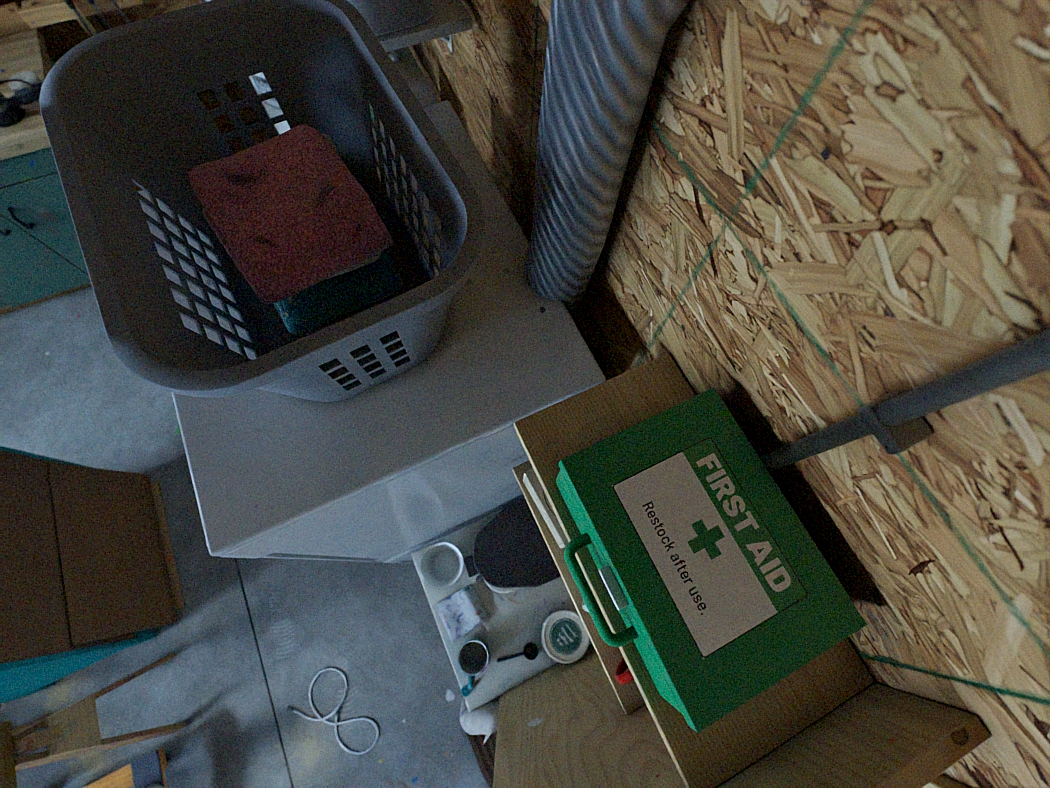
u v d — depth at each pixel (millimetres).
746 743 495
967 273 284
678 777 531
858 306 360
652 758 596
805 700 511
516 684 1280
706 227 484
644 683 510
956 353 308
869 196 320
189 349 494
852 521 458
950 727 409
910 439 339
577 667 1165
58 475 1885
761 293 449
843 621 449
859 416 365
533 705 1044
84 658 1759
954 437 332
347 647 2076
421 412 657
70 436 2348
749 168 403
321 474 621
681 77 434
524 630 1327
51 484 1843
